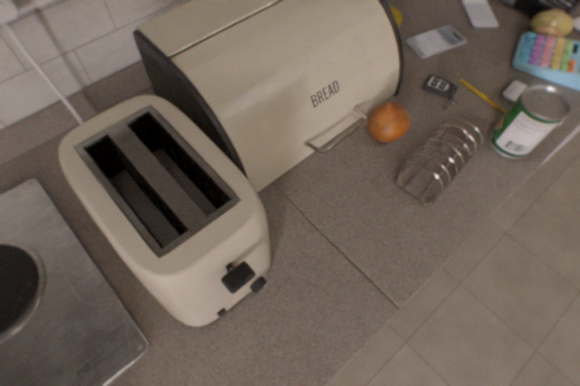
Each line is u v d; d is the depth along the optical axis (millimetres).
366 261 587
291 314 544
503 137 673
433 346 1384
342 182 657
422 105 752
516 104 633
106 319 526
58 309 531
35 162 661
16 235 584
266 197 639
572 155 1836
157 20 578
